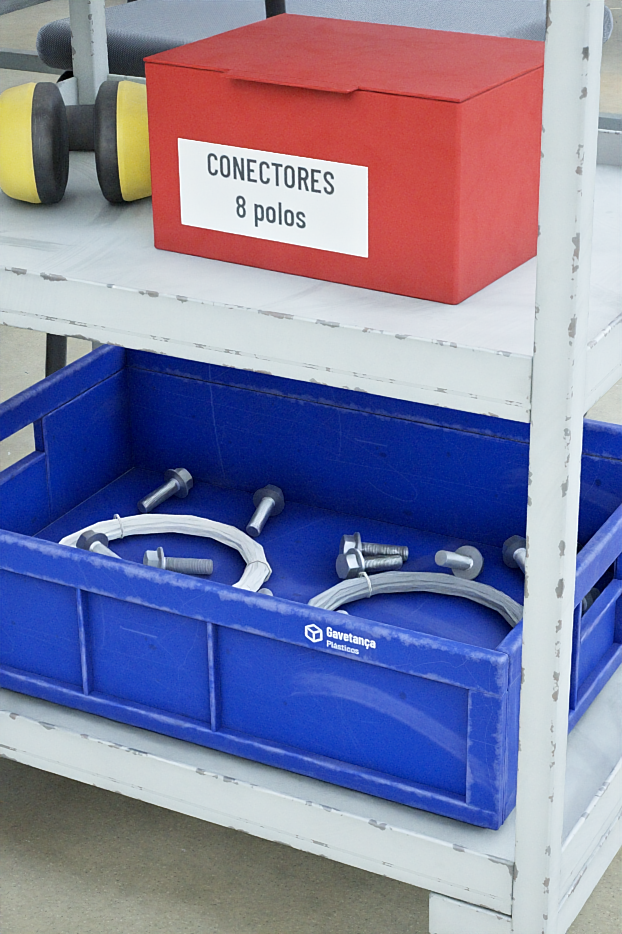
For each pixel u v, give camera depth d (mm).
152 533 1502
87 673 1250
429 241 1086
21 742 1238
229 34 1208
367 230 1105
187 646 1206
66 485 1534
